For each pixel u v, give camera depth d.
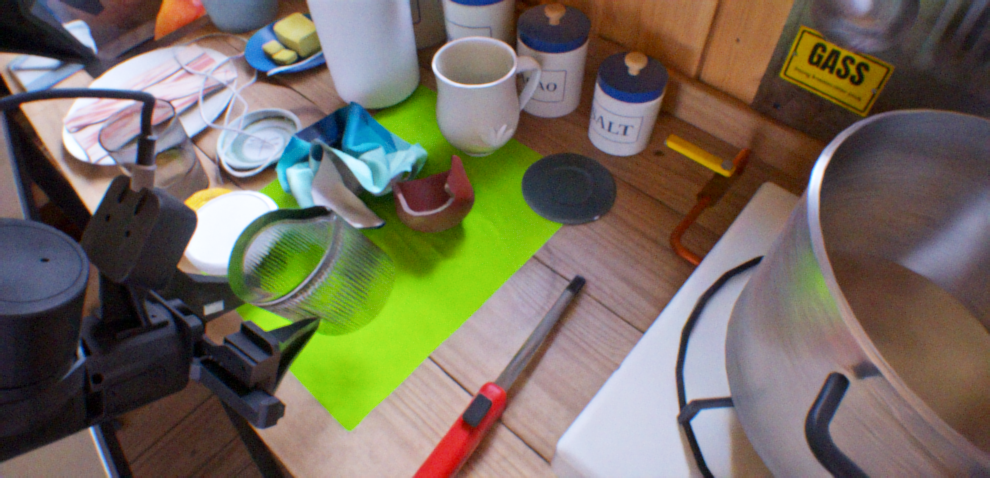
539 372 0.445
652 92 0.525
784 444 0.263
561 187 0.563
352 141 0.565
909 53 0.419
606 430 0.339
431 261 0.513
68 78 0.723
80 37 0.735
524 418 0.422
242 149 0.604
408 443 0.412
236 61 0.724
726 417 0.341
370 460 0.405
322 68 0.706
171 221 0.250
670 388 0.355
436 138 0.617
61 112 0.676
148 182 0.252
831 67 0.475
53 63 0.721
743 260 0.415
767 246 0.422
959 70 0.366
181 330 0.286
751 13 0.505
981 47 0.344
